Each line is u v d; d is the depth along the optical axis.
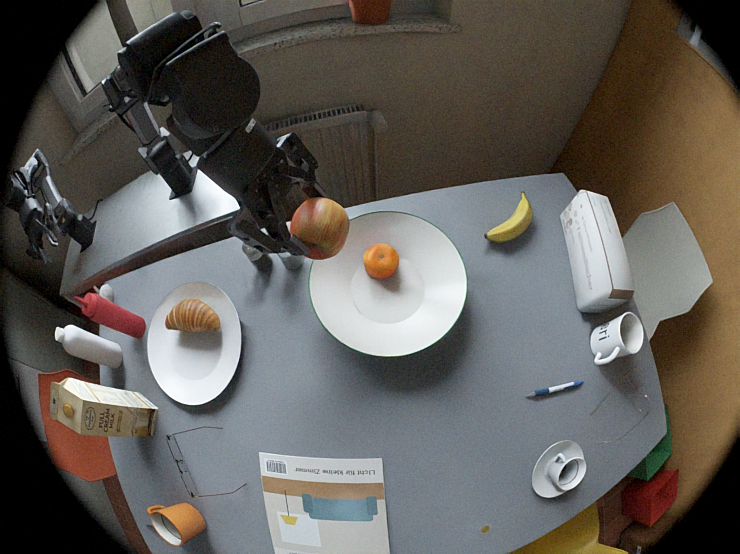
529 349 0.455
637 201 0.940
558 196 0.618
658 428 0.342
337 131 0.866
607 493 0.756
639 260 0.788
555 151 1.375
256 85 0.153
